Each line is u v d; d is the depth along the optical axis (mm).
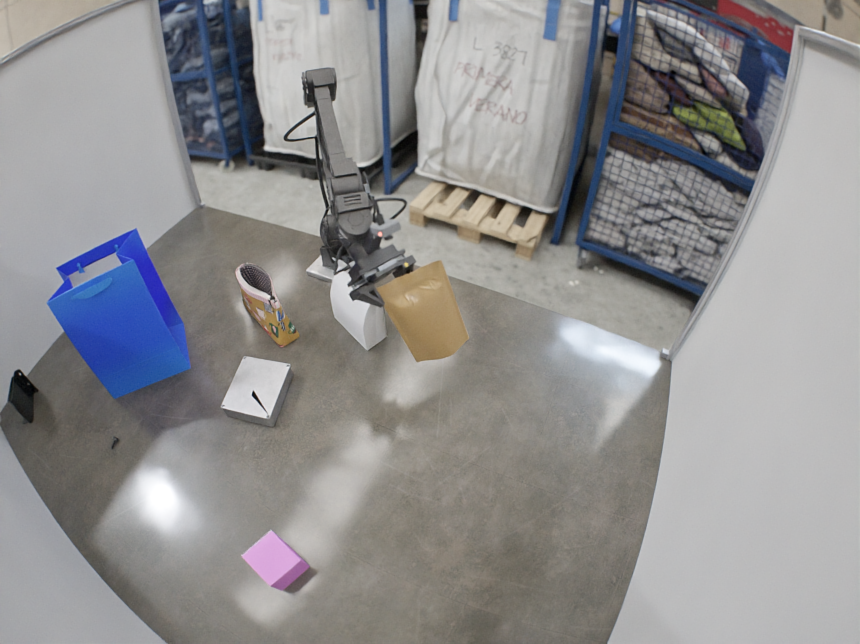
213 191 3125
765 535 296
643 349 1001
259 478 793
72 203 950
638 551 657
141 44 900
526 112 2055
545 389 932
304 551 694
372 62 2400
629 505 729
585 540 690
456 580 658
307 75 885
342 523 736
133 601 569
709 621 303
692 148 1577
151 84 1029
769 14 1282
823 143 313
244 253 1270
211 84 2643
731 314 651
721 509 437
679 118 1517
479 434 863
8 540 348
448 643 572
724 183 1573
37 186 799
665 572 504
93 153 951
